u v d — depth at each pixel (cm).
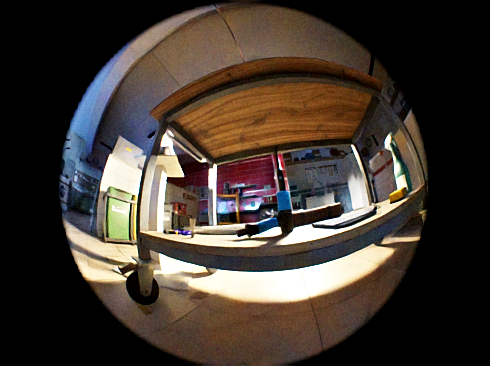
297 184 389.1
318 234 18.0
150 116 245.1
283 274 54.6
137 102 175.9
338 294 19.3
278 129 64.1
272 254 16.3
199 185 501.9
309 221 49.0
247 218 406.1
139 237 26.2
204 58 133.1
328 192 347.6
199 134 63.6
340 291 20.3
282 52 122.3
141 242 26.0
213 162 89.8
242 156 84.5
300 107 46.8
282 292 35.3
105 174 79.3
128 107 172.2
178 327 10.8
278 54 129.4
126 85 103.1
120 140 109.4
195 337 8.7
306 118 53.6
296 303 24.7
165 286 32.8
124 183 114.1
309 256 14.8
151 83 145.4
